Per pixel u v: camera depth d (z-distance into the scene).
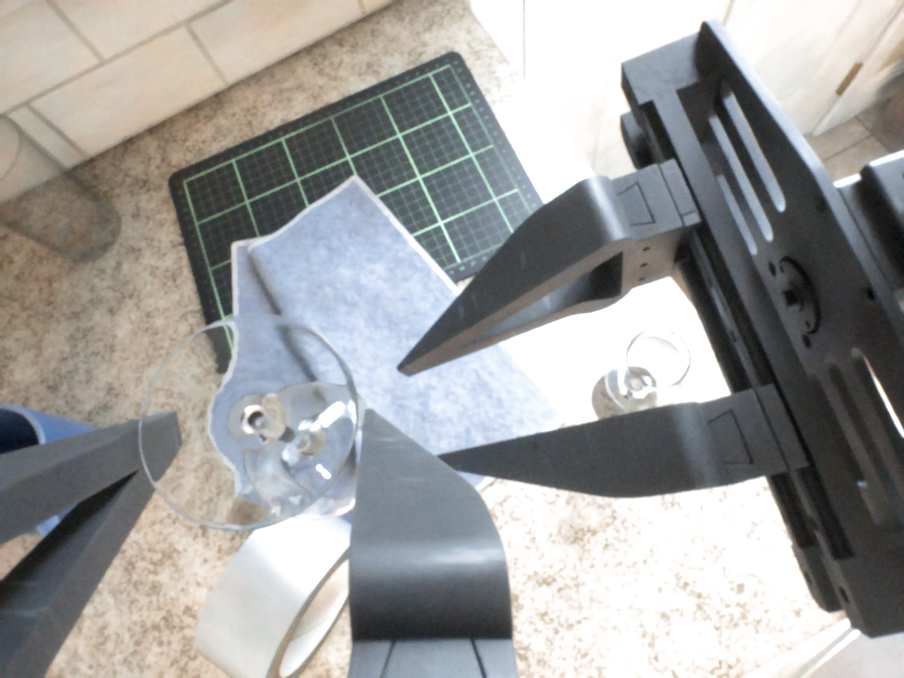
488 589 0.068
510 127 0.507
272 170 0.524
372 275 0.470
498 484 0.412
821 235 0.127
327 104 0.544
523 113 0.510
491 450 0.152
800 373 0.130
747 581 0.372
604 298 0.181
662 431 0.127
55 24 0.447
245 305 0.480
